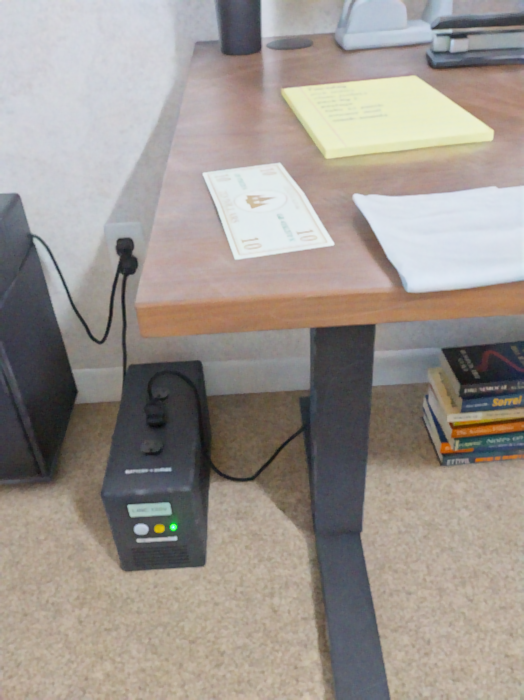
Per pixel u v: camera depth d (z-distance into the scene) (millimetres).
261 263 412
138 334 1340
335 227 447
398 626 970
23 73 1033
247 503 1177
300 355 1383
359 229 443
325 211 469
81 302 1290
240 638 970
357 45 869
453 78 734
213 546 1106
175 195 509
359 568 1007
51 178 1137
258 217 461
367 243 426
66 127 1085
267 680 917
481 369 1141
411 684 901
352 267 402
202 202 495
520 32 774
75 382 1396
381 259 408
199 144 602
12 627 1005
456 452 1212
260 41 892
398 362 1386
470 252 399
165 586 1048
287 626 981
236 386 1414
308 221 453
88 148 1107
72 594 1046
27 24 991
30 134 1090
